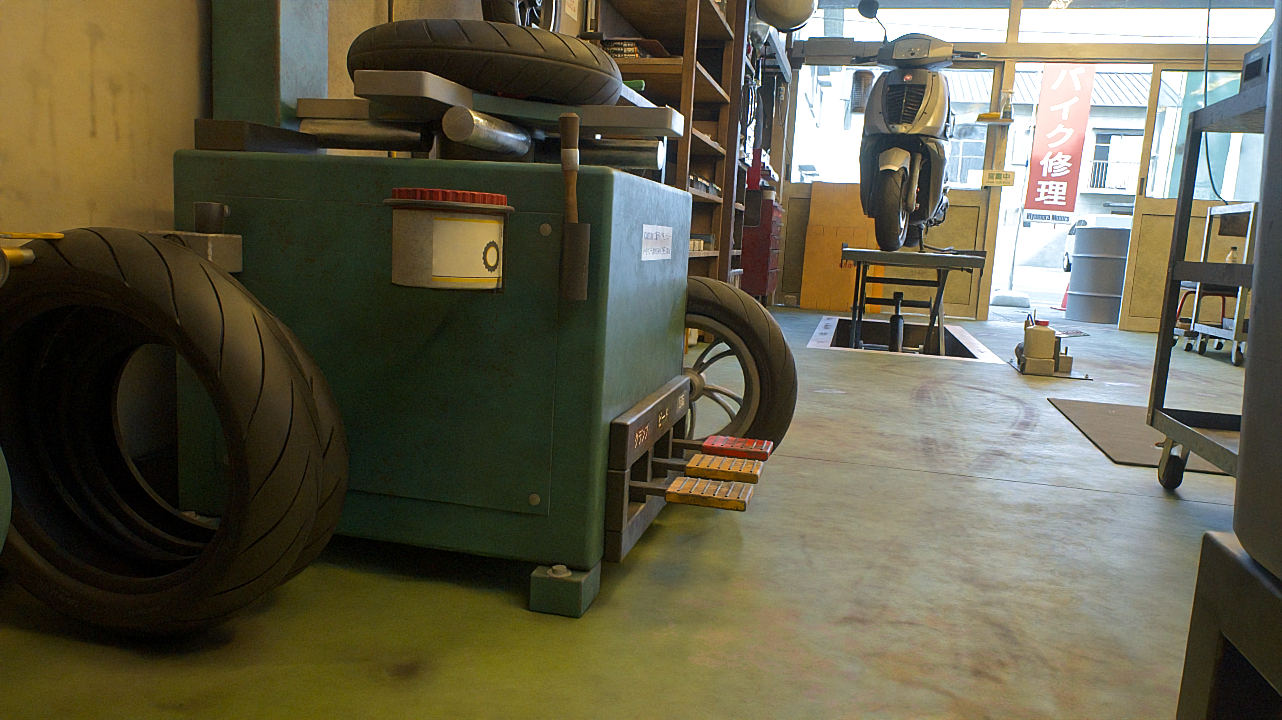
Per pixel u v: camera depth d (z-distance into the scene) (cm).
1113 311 695.8
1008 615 122.3
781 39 567.8
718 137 404.6
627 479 118.5
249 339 89.4
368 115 137.6
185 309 87.7
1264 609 24.0
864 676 102.5
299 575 121.9
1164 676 106.9
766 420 165.2
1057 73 831.9
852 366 365.6
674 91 378.9
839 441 224.5
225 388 87.7
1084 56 618.9
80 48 120.9
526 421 114.0
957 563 141.5
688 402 158.8
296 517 93.4
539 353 112.5
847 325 603.3
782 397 164.1
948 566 139.9
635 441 120.8
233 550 91.8
